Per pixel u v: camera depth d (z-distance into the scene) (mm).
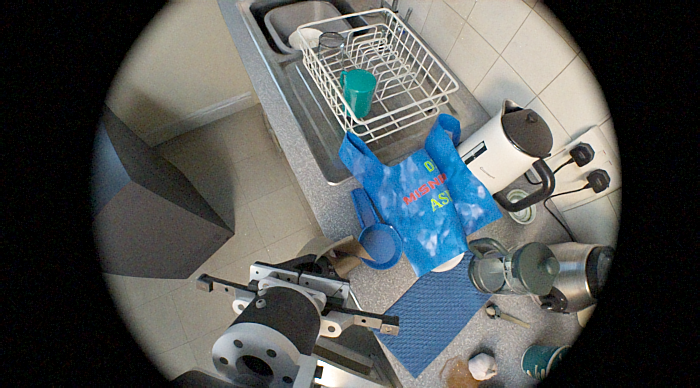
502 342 473
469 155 504
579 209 551
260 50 694
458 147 565
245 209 1420
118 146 650
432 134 596
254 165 1529
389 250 517
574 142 476
